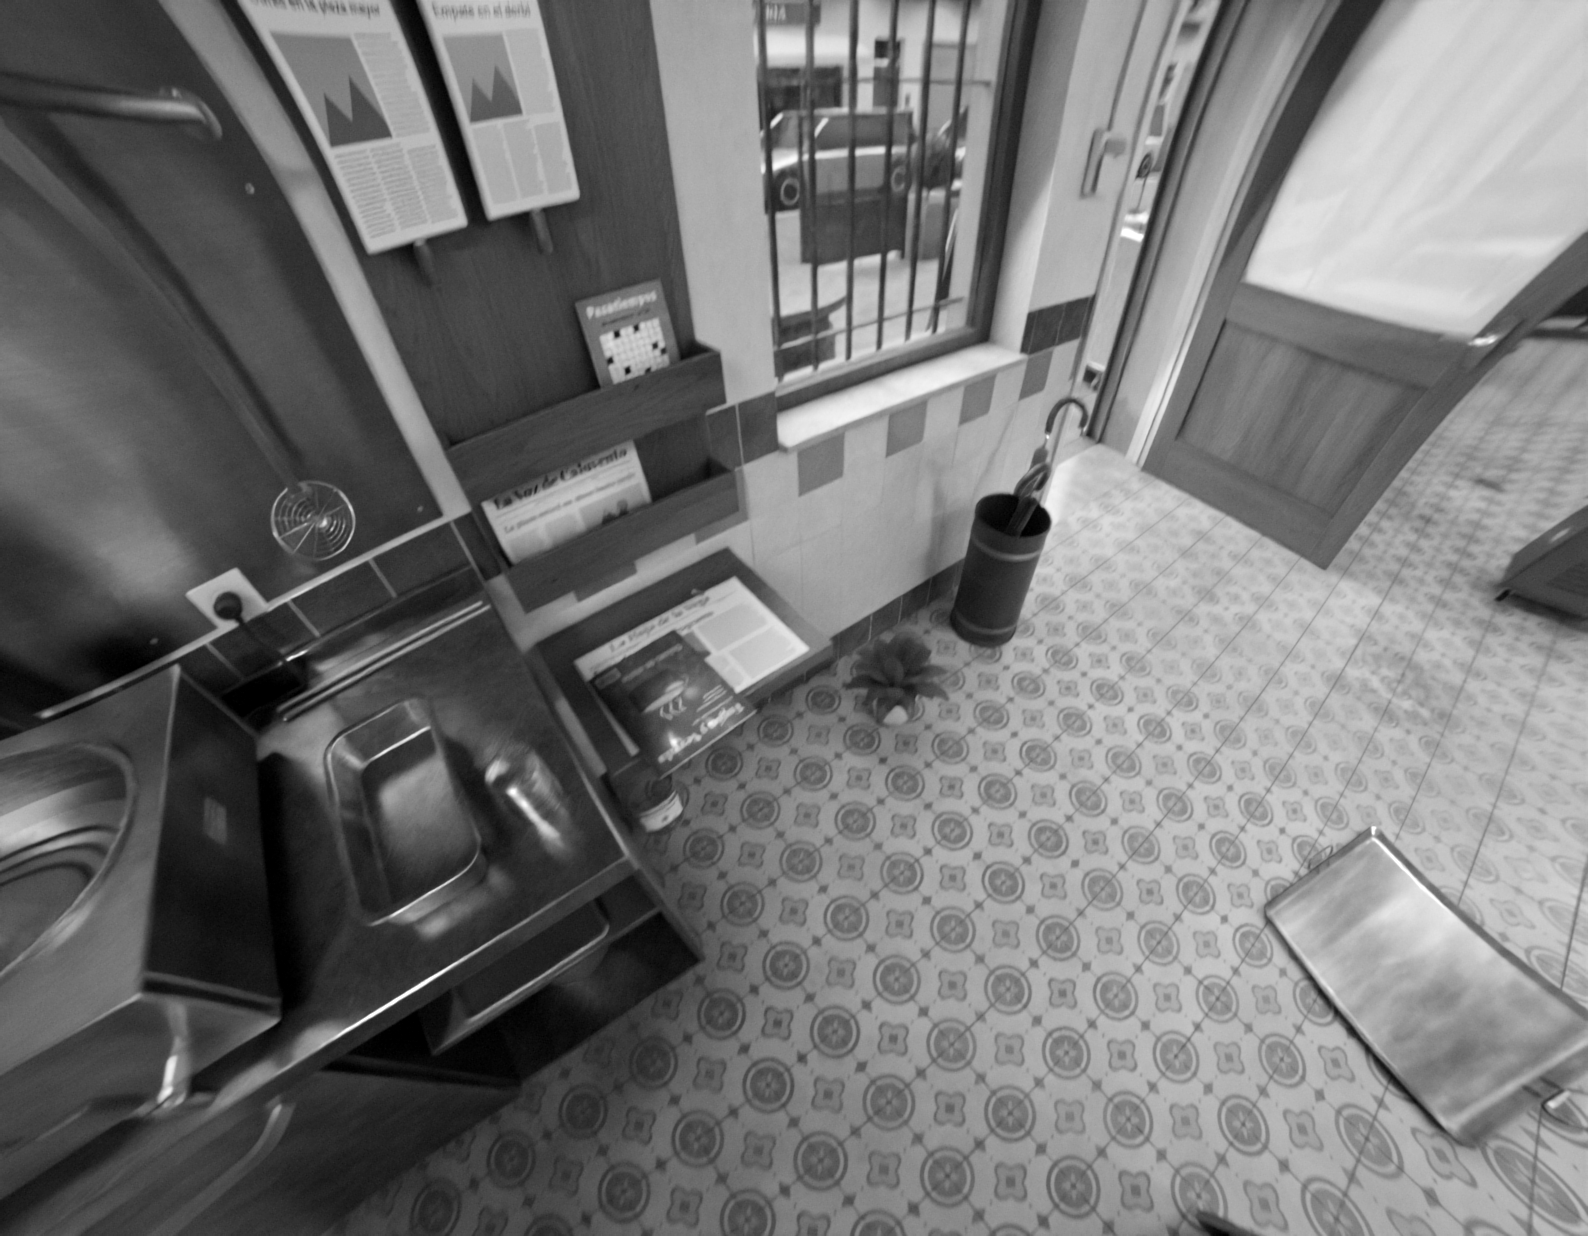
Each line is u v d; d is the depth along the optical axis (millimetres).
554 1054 1129
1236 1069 1143
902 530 1795
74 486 567
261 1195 683
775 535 1457
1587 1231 967
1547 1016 1158
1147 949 1352
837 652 2008
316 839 704
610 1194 1067
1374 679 1863
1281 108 1646
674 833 1646
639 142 721
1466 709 1747
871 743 1819
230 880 567
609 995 1213
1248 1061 1150
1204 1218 939
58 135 450
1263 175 1740
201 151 488
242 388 620
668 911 971
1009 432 1828
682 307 931
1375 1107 1066
